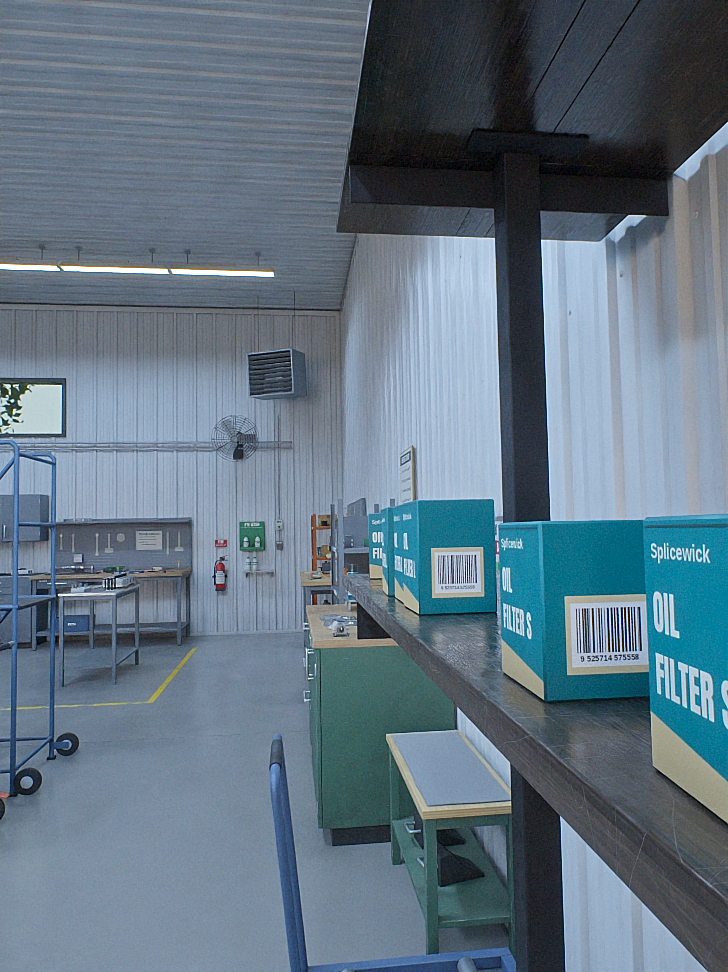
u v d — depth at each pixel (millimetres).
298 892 1814
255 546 8723
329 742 2826
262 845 2832
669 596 229
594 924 1608
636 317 1377
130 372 8751
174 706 5136
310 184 5771
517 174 1110
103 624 8479
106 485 8632
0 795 3076
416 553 703
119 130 4982
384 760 2849
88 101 4633
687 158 1145
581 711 322
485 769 2289
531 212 1109
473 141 1075
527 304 1099
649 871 192
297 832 2949
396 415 4390
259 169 5545
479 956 1856
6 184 5714
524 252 1103
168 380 8797
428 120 1026
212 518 8767
